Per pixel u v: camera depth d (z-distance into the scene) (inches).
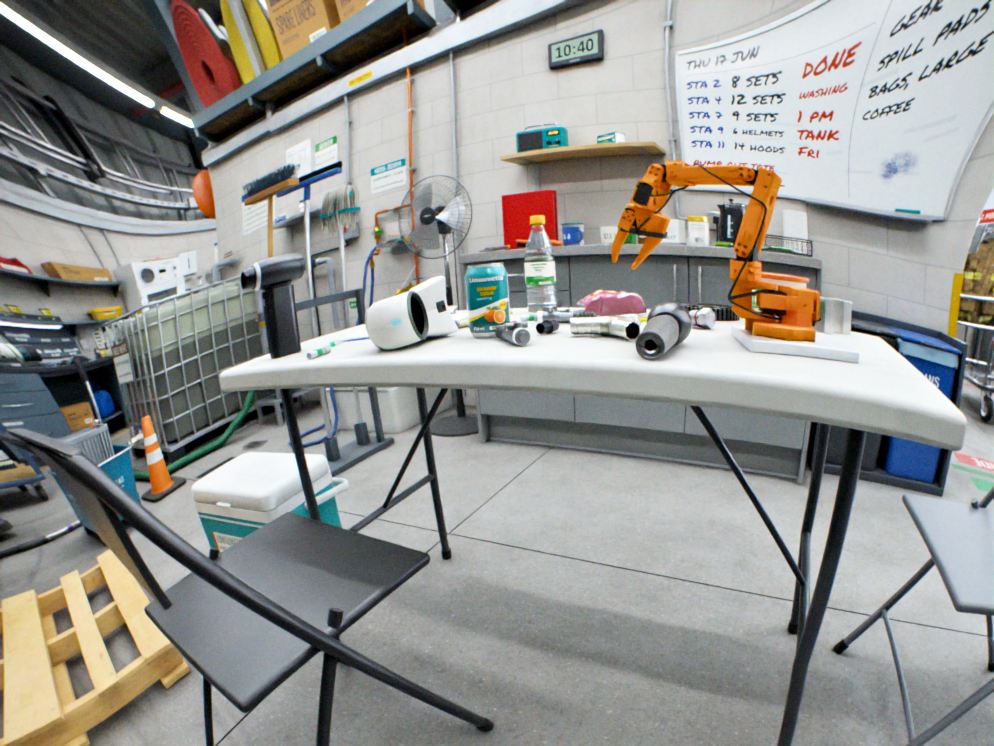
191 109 181.97
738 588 55.58
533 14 68.71
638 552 63.17
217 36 97.31
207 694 32.37
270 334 33.18
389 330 27.50
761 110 65.10
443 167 95.70
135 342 96.01
